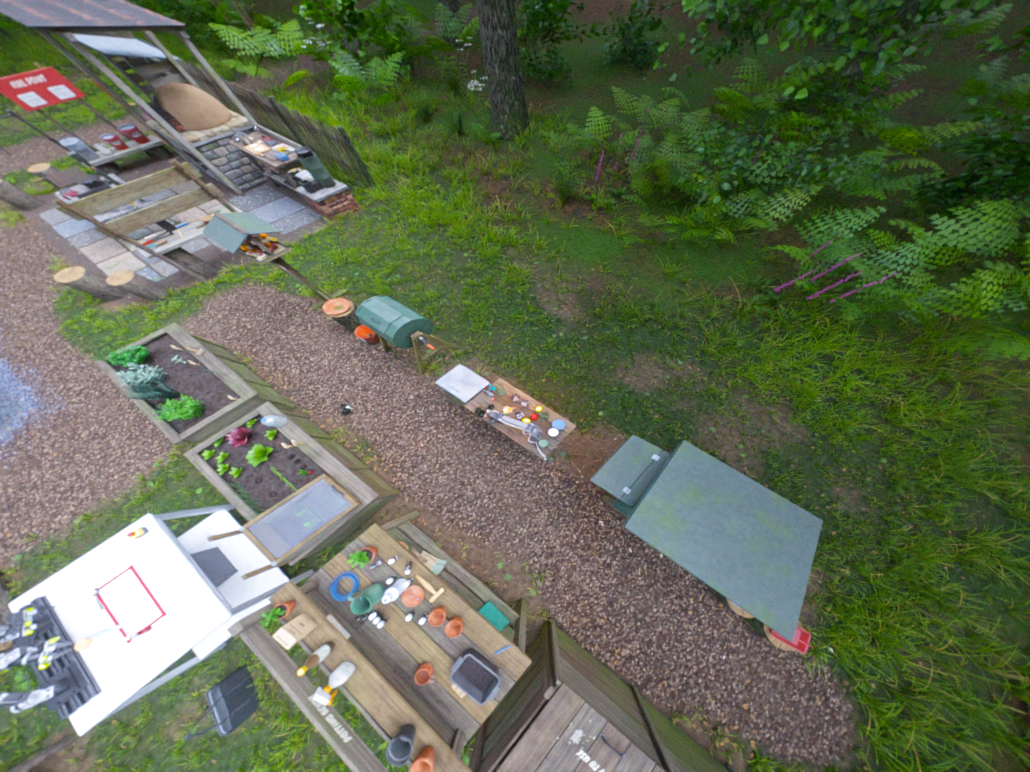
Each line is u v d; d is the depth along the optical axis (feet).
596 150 17.293
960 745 7.307
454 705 5.735
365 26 19.528
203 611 6.386
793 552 6.160
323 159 17.772
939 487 10.078
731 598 5.501
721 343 12.704
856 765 7.249
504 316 13.259
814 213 15.484
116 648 6.104
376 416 11.131
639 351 12.493
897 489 10.107
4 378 11.713
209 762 7.187
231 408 9.247
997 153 10.523
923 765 7.164
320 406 11.285
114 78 11.730
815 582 8.908
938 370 11.653
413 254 14.798
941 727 7.399
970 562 8.882
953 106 18.641
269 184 17.423
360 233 15.608
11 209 16.260
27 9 10.893
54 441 10.615
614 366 12.160
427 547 8.342
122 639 6.168
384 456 10.473
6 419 10.964
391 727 4.802
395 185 17.484
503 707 6.787
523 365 12.152
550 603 8.632
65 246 15.002
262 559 8.441
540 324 13.074
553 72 21.140
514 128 18.491
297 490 8.367
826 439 10.848
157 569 6.717
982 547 9.116
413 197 16.396
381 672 5.718
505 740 5.851
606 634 8.327
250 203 16.625
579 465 10.382
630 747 5.588
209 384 9.798
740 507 6.596
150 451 10.485
